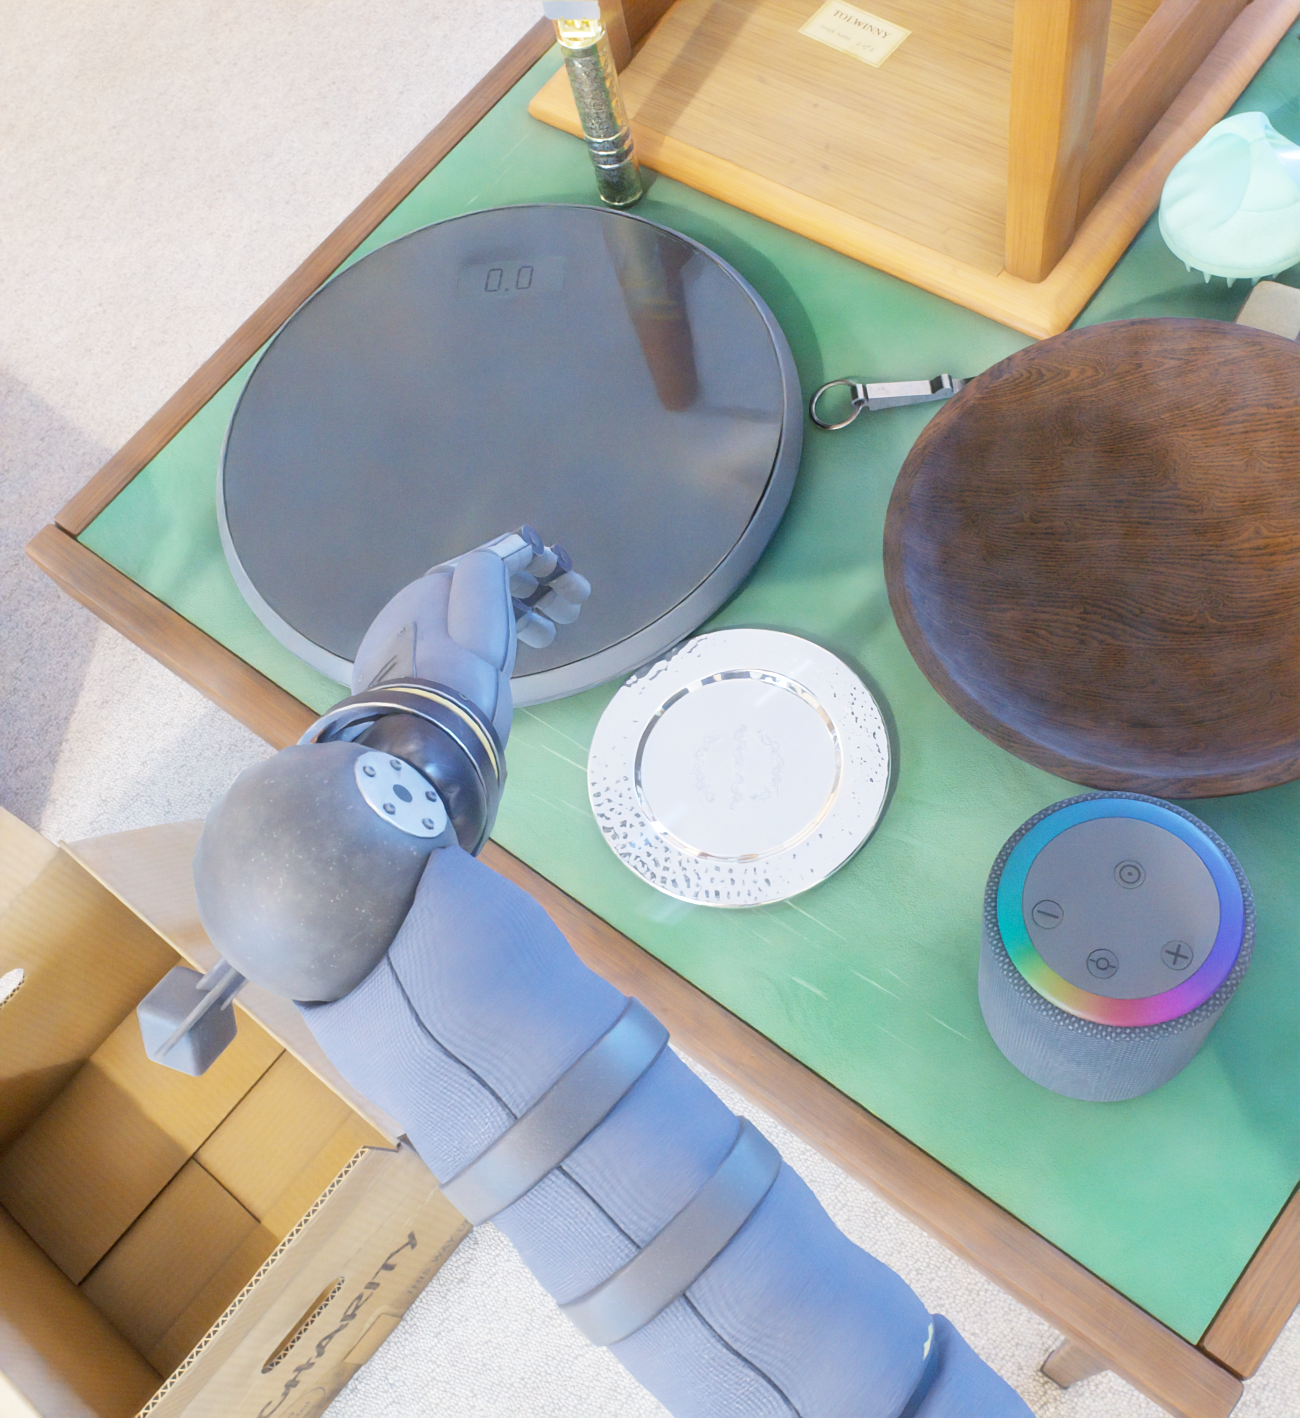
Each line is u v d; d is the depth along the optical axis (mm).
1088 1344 657
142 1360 1369
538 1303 1353
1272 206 792
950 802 753
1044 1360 1272
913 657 711
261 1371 1181
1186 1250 655
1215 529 775
